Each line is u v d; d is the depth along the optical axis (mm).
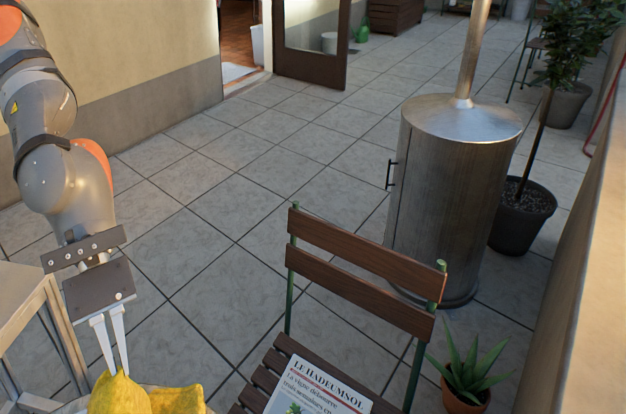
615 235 832
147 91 3246
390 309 882
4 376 1312
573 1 1521
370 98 3762
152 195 2643
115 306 616
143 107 3258
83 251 553
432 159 1477
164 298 1889
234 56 5339
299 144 3093
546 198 1891
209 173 2827
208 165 2923
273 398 984
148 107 3296
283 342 1120
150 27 3107
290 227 1012
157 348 1665
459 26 5780
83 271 620
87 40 2755
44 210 601
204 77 3686
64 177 598
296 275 1950
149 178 2833
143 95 3227
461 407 1277
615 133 1186
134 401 581
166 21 3205
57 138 630
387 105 3596
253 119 3557
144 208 2525
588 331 654
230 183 2696
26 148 602
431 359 1326
